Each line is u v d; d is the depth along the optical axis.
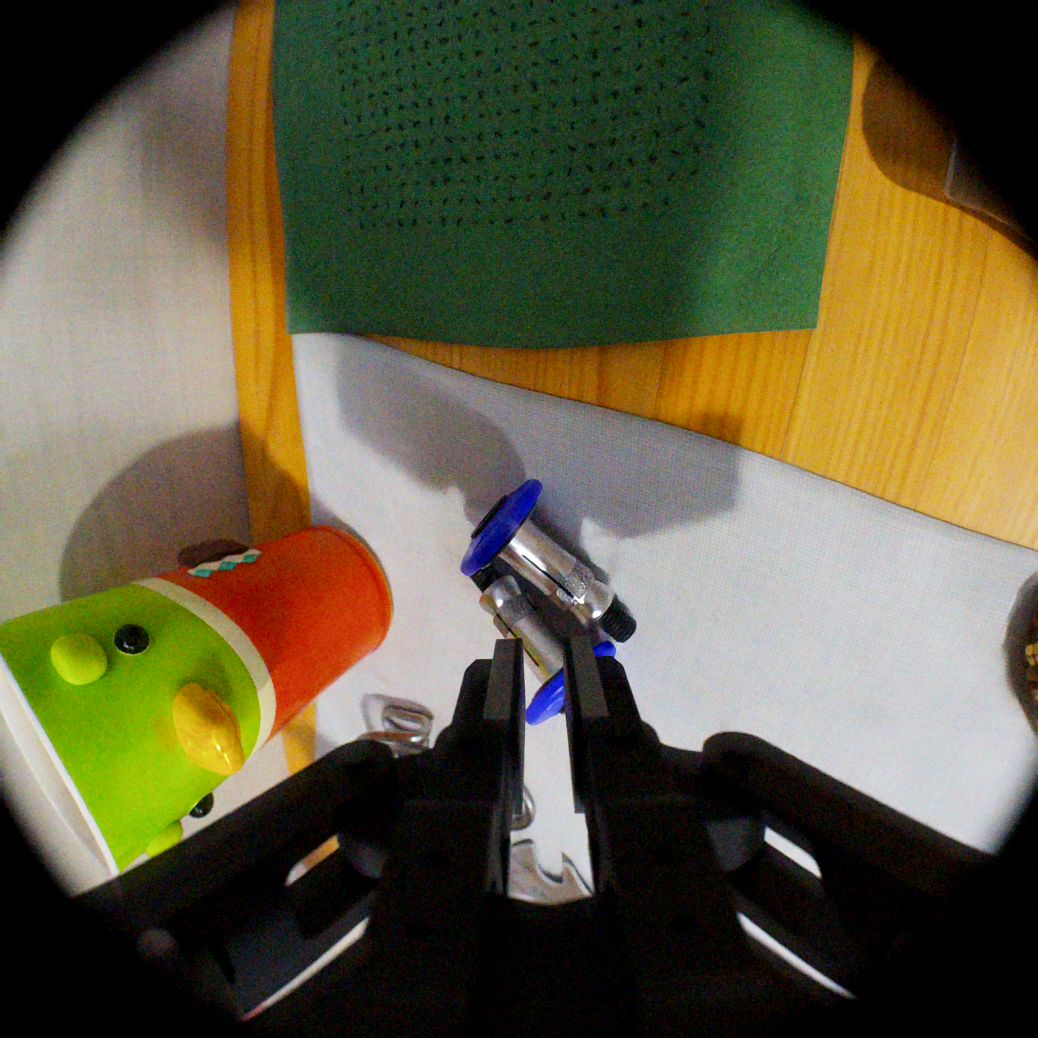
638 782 0.074
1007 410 0.111
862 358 0.125
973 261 0.105
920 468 0.125
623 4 0.119
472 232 0.160
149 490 0.223
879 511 0.132
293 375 0.225
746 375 0.140
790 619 0.153
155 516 0.229
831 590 0.144
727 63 0.113
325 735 0.304
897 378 0.122
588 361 0.160
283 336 0.221
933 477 0.124
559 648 0.174
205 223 0.213
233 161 0.206
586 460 0.169
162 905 0.052
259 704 0.167
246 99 0.193
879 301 0.119
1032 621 0.115
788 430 0.139
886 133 0.105
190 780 0.143
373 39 0.155
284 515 0.258
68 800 0.158
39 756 0.159
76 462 0.192
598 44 0.126
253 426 0.250
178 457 0.233
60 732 0.113
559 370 0.165
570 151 0.139
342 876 0.080
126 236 0.185
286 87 0.175
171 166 0.191
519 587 0.192
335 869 0.081
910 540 0.130
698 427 0.150
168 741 0.136
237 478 0.265
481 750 0.083
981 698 0.131
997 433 0.114
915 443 0.124
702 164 0.124
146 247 0.193
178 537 0.242
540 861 0.245
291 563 0.199
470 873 0.054
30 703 0.111
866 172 0.111
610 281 0.145
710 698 0.174
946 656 0.133
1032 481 0.112
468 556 0.159
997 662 0.126
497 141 0.148
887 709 0.146
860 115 0.107
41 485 0.181
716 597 0.162
